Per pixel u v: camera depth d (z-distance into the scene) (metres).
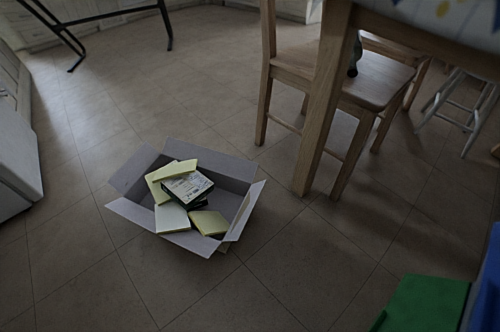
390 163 1.009
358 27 0.405
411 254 0.708
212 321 0.585
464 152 1.016
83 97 1.461
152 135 1.143
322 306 0.612
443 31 0.267
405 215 0.817
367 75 0.659
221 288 0.653
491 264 0.247
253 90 1.445
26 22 2.179
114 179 0.747
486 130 1.221
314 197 0.884
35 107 1.411
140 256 0.712
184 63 1.772
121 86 1.538
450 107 1.392
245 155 1.042
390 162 1.014
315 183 0.932
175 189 0.710
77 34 2.667
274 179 0.947
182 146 0.887
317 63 0.509
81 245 0.723
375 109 0.545
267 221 0.814
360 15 0.387
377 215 0.822
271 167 0.992
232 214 0.830
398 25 0.346
